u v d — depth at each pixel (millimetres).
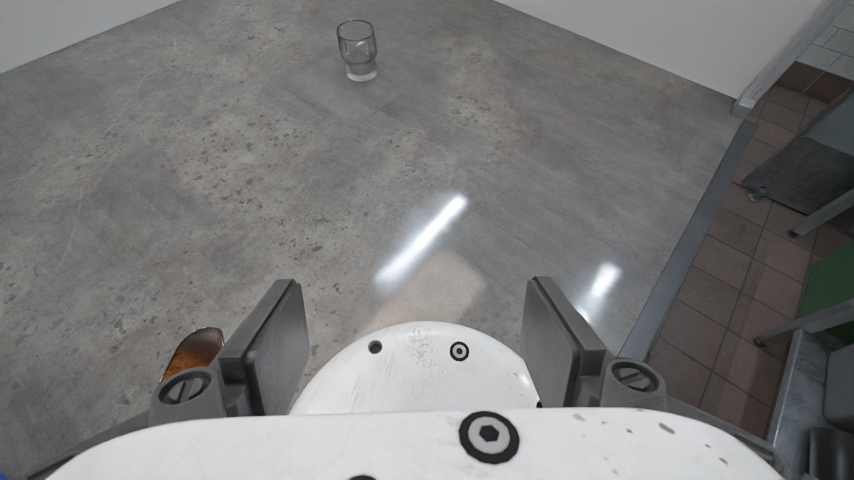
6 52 771
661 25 784
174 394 74
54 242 566
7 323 498
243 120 720
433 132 713
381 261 560
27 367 469
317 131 708
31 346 483
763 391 1267
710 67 778
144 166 652
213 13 927
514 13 956
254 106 743
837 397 1028
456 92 779
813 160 1512
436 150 687
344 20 921
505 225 600
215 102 747
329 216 602
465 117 738
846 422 988
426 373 192
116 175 640
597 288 543
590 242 586
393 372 192
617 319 518
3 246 561
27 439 427
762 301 1446
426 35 893
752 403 1246
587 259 569
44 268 543
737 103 748
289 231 585
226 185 633
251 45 856
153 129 702
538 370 110
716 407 1237
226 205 610
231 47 850
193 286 532
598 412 53
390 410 182
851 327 1245
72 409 444
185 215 598
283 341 102
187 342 367
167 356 479
